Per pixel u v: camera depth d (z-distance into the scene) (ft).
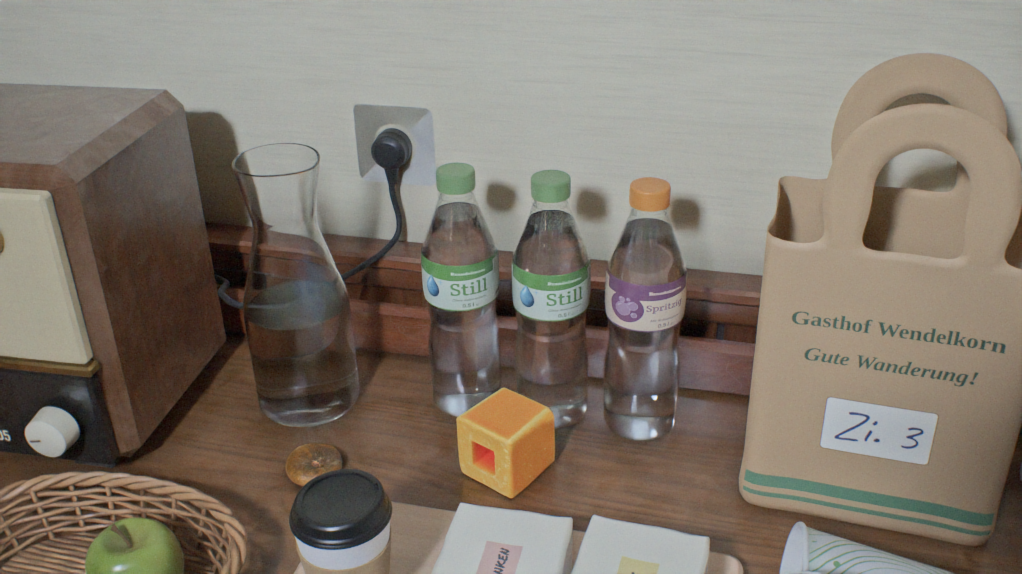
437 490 2.809
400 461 2.922
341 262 3.370
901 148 2.159
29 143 2.598
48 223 2.454
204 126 3.410
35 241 2.482
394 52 3.112
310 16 3.125
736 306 3.118
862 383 2.448
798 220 2.702
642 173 3.095
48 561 2.568
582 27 2.928
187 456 2.967
